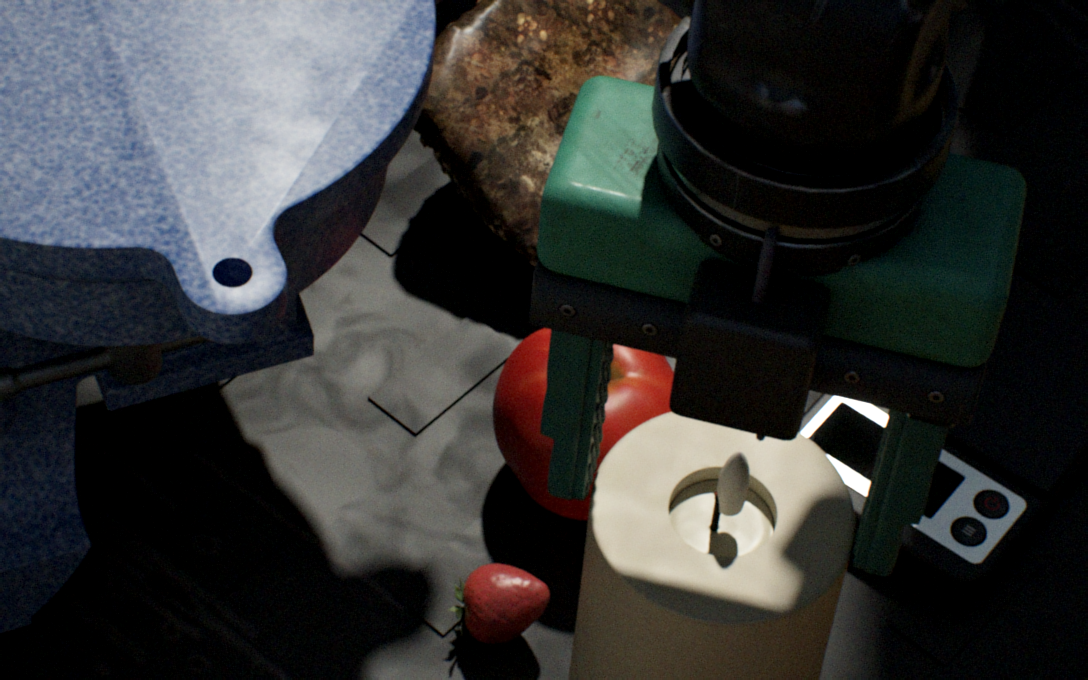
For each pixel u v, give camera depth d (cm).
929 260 59.2
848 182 56.4
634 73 89.2
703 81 56.3
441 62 86.4
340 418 84.2
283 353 77.6
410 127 69.4
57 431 77.0
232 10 70.5
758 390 59.6
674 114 57.5
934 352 60.3
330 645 78.6
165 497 81.8
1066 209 91.8
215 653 78.2
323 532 81.3
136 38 69.5
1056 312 86.2
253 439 83.5
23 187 65.7
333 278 88.0
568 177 60.2
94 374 75.9
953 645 79.6
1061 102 95.2
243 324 63.9
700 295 59.0
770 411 60.0
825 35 54.2
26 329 69.2
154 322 68.9
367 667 78.2
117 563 80.1
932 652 79.4
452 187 90.8
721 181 56.9
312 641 78.7
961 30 97.4
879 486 66.4
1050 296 86.6
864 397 62.1
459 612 78.0
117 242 64.8
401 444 83.6
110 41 69.4
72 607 79.0
